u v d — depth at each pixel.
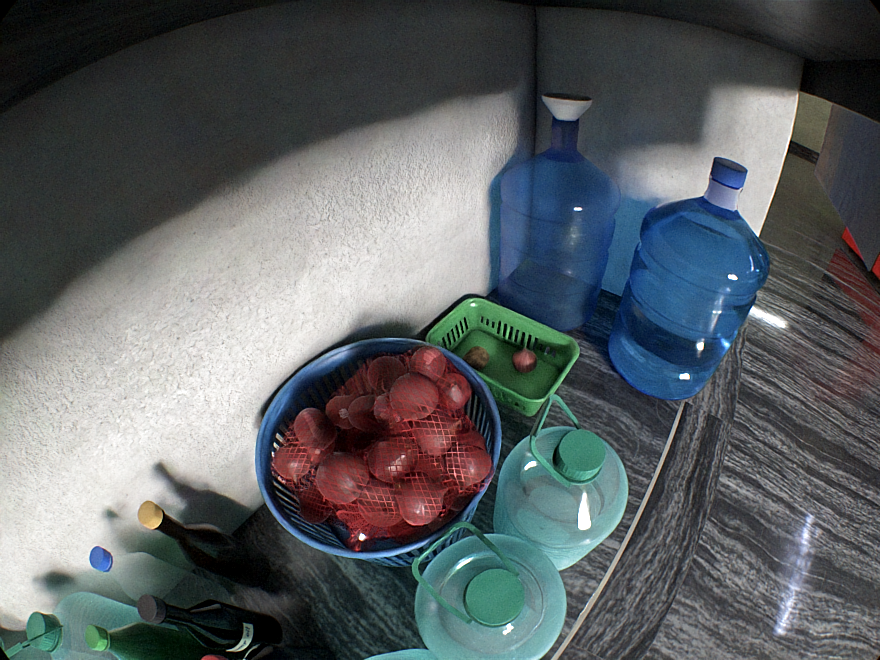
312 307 0.557
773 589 0.420
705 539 0.539
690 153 0.639
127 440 0.366
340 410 0.469
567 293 1.004
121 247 0.294
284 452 0.446
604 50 0.614
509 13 0.586
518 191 0.924
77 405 0.295
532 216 1.032
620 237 0.888
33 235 0.203
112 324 0.313
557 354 0.797
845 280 1.052
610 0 0.405
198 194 0.345
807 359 0.797
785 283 1.056
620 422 0.702
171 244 0.343
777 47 0.354
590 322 0.916
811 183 1.968
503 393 0.778
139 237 0.308
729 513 0.563
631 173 0.764
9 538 0.208
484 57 0.600
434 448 0.413
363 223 0.568
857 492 0.481
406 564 0.516
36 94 0.147
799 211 1.535
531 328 0.813
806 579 0.403
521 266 1.110
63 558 0.286
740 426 0.697
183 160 0.313
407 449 0.377
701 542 0.537
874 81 0.137
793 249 1.228
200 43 0.257
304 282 0.525
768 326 0.911
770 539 0.496
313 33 0.349
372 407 0.453
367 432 0.485
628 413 0.715
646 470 0.620
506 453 0.682
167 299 0.363
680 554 0.531
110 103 0.217
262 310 0.484
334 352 0.594
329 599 0.501
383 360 0.514
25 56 0.078
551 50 0.687
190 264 0.372
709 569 0.495
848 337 0.826
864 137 0.199
